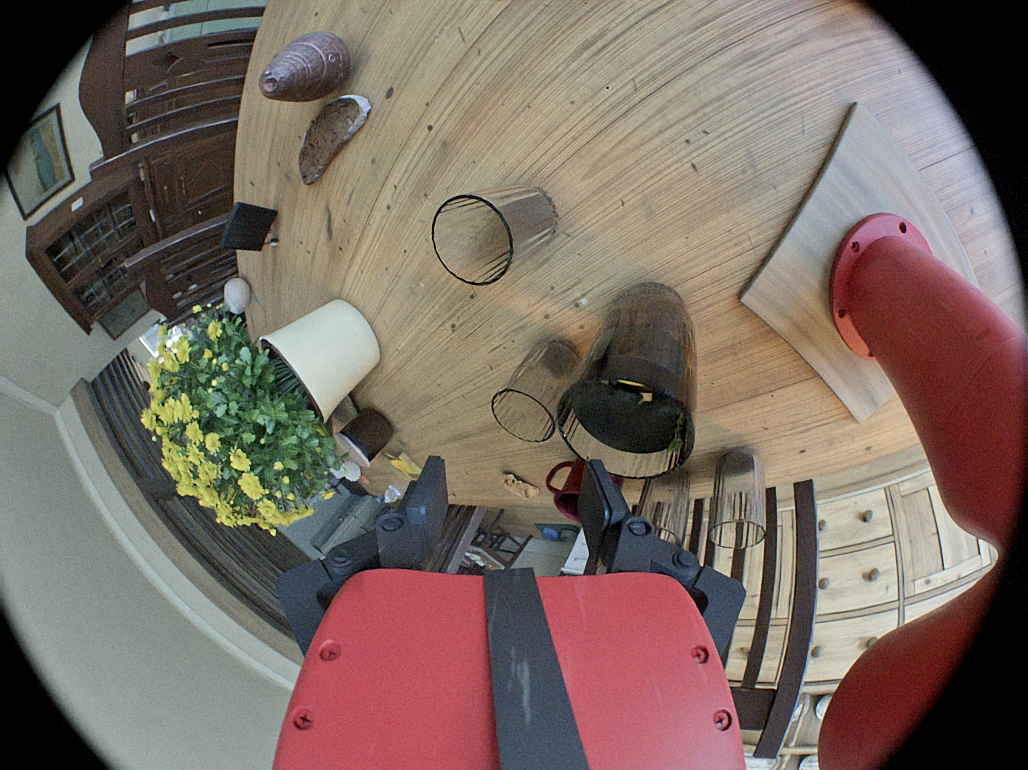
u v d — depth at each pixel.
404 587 0.065
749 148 0.115
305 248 0.451
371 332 0.496
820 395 0.182
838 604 0.454
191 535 2.013
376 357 0.527
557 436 0.430
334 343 0.438
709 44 0.074
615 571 0.076
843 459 0.188
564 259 0.259
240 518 0.291
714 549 0.351
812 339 0.159
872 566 0.411
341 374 0.454
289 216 0.414
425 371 0.497
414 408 0.606
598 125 0.164
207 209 1.317
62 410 0.814
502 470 0.583
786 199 0.121
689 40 0.079
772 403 0.222
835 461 0.197
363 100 0.210
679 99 0.119
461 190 0.259
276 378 0.386
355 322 0.472
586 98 0.152
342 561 0.083
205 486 0.225
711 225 0.171
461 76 0.172
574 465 0.408
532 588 0.065
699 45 0.079
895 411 0.121
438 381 0.496
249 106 0.263
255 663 1.533
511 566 2.797
